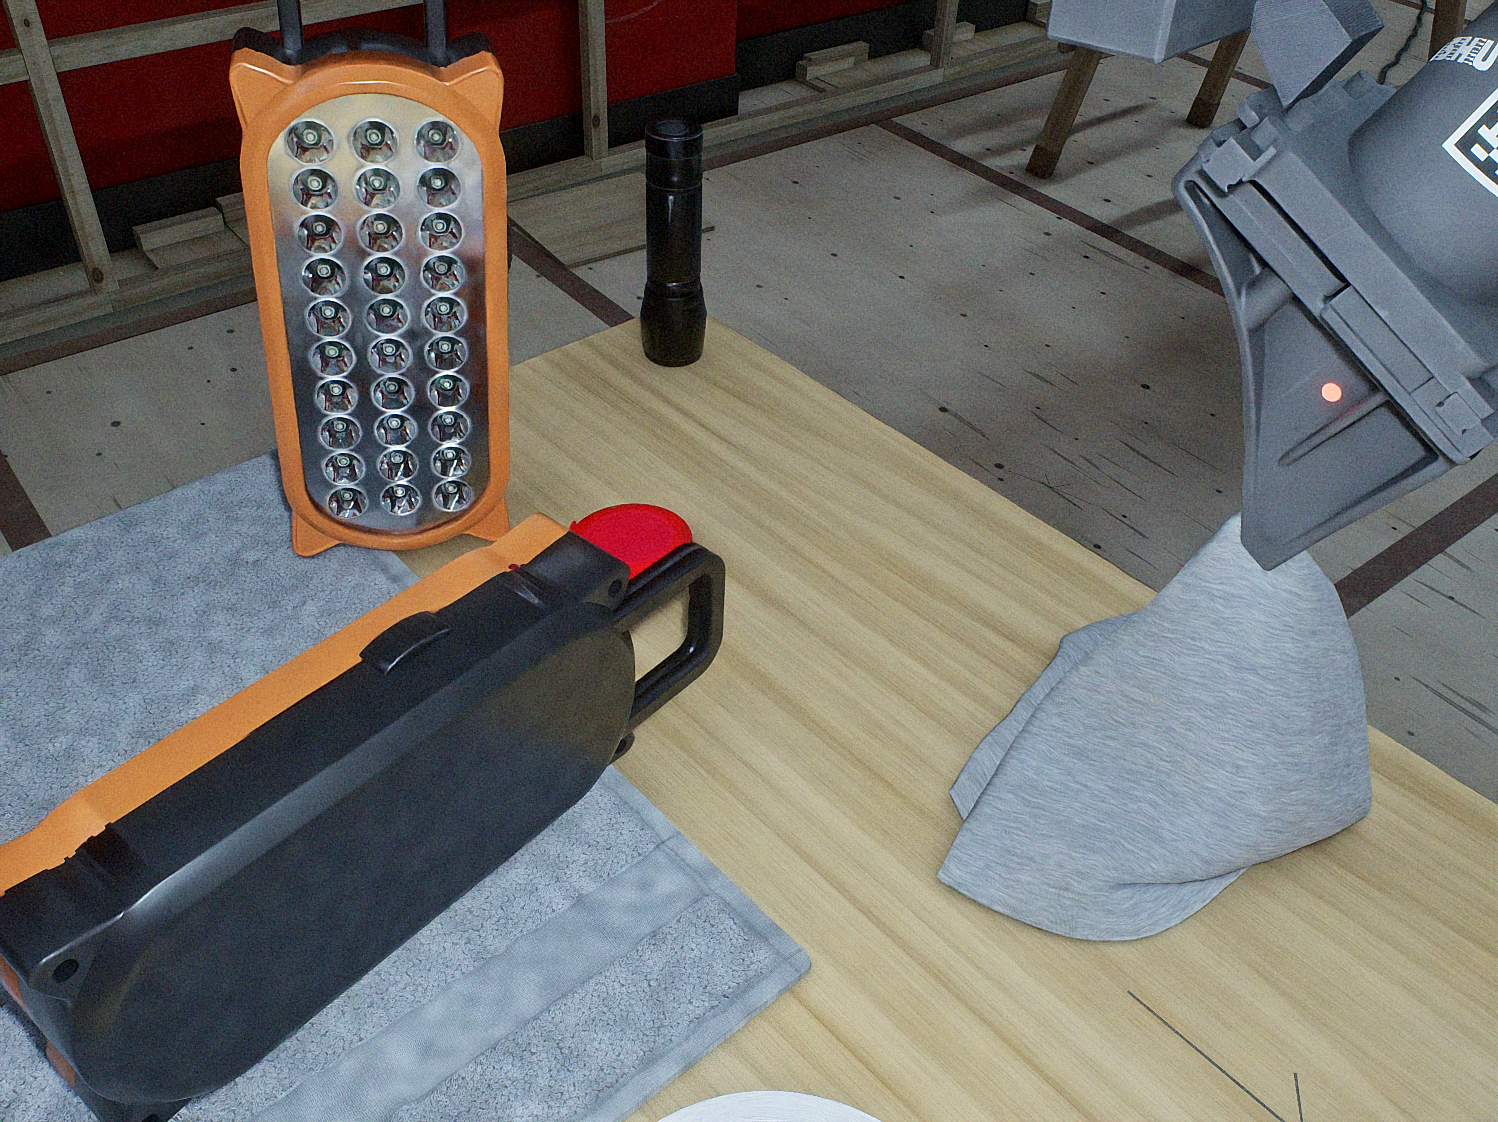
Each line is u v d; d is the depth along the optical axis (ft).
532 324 6.840
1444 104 0.950
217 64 7.075
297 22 1.433
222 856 1.046
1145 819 1.403
